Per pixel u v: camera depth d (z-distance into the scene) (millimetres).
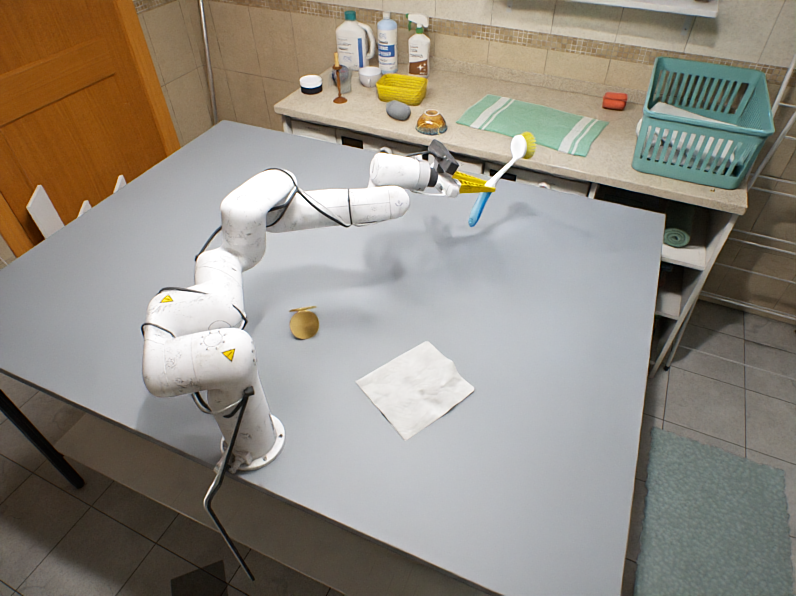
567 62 2121
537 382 1154
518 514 943
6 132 2112
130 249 1495
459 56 2292
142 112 2669
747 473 1898
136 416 1093
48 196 2351
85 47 2299
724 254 2360
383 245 1504
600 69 2085
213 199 1677
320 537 1526
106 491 1861
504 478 992
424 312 1310
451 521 934
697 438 2009
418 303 1333
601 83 2117
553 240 1519
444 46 2291
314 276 1409
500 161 1821
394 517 939
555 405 1110
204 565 1682
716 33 1848
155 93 2690
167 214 1618
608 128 1938
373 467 1010
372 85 2194
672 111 1849
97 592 1623
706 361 2281
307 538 1524
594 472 1000
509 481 988
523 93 2165
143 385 1150
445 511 947
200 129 3059
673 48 1933
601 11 1955
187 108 2925
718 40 1859
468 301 1338
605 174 1704
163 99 2742
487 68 2257
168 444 1046
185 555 1704
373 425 1077
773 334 2393
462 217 1602
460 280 1396
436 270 1425
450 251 1484
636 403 1113
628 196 2109
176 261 1455
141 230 1559
